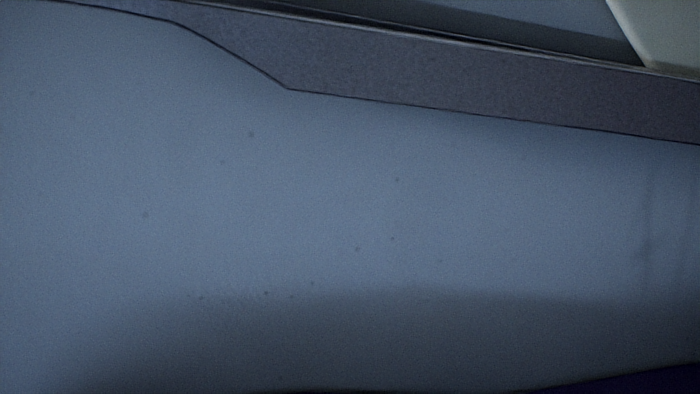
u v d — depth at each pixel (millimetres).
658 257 199
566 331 200
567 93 174
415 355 194
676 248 199
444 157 181
